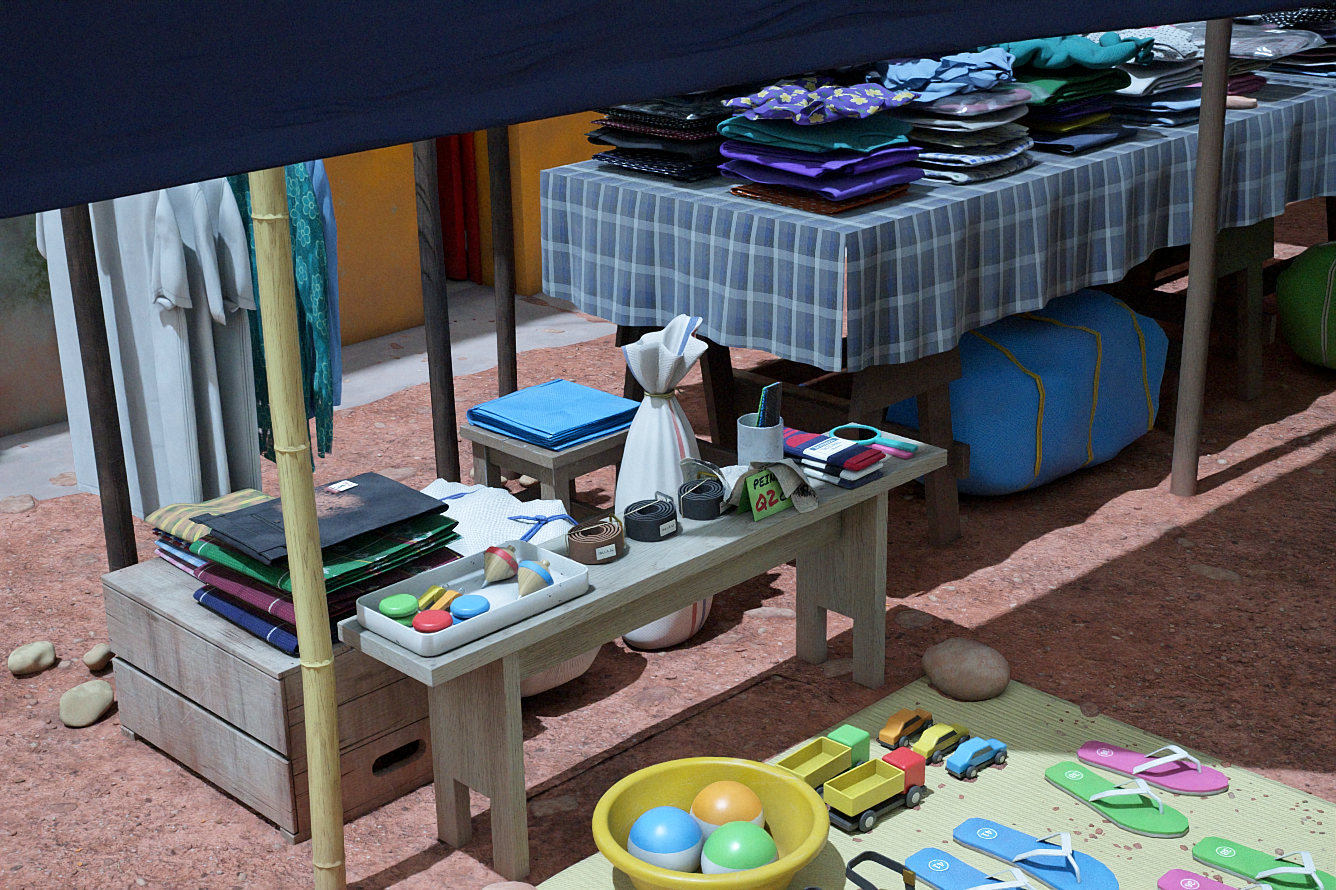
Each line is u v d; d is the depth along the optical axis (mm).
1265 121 4167
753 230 3386
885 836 2820
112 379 3209
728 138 3641
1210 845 2757
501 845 2726
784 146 3392
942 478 3775
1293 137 4270
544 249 3811
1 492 4215
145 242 3087
